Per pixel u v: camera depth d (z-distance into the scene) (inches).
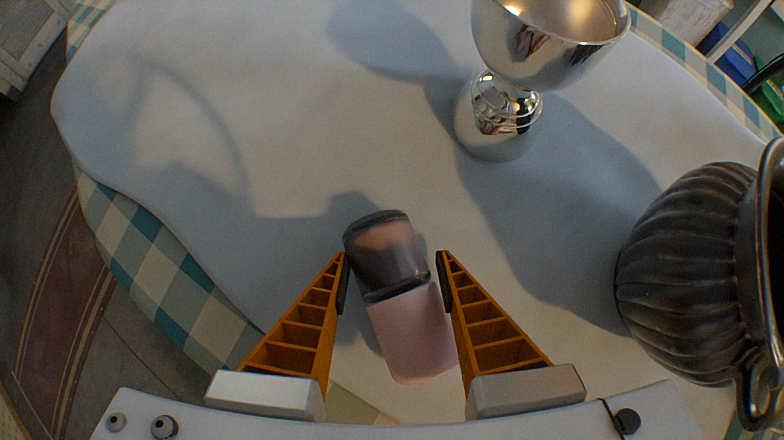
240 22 7.82
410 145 6.53
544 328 5.47
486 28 3.51
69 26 9.26
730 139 6.30
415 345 4.43
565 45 2.95
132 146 6.94
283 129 6.77
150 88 7.42
